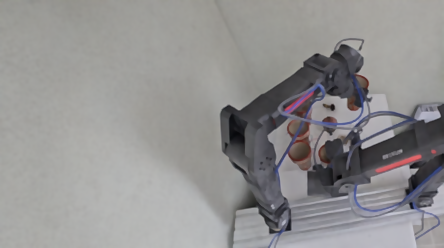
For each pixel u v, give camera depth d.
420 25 0.852
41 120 0.294
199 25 0.648
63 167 0.314
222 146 0.430
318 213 0.747
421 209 0.751
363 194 0.779
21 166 0.273
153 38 0.482
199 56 0.638
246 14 0.780
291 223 0.732
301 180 0.850
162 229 0.474
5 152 0.261
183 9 0.584
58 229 0.304
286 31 0.841
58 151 0.310
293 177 0.857
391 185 0.789
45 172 0.295
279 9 0.772
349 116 0.997
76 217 0.325
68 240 0.314
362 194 0.777
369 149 0.467
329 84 0.523
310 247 0.732
